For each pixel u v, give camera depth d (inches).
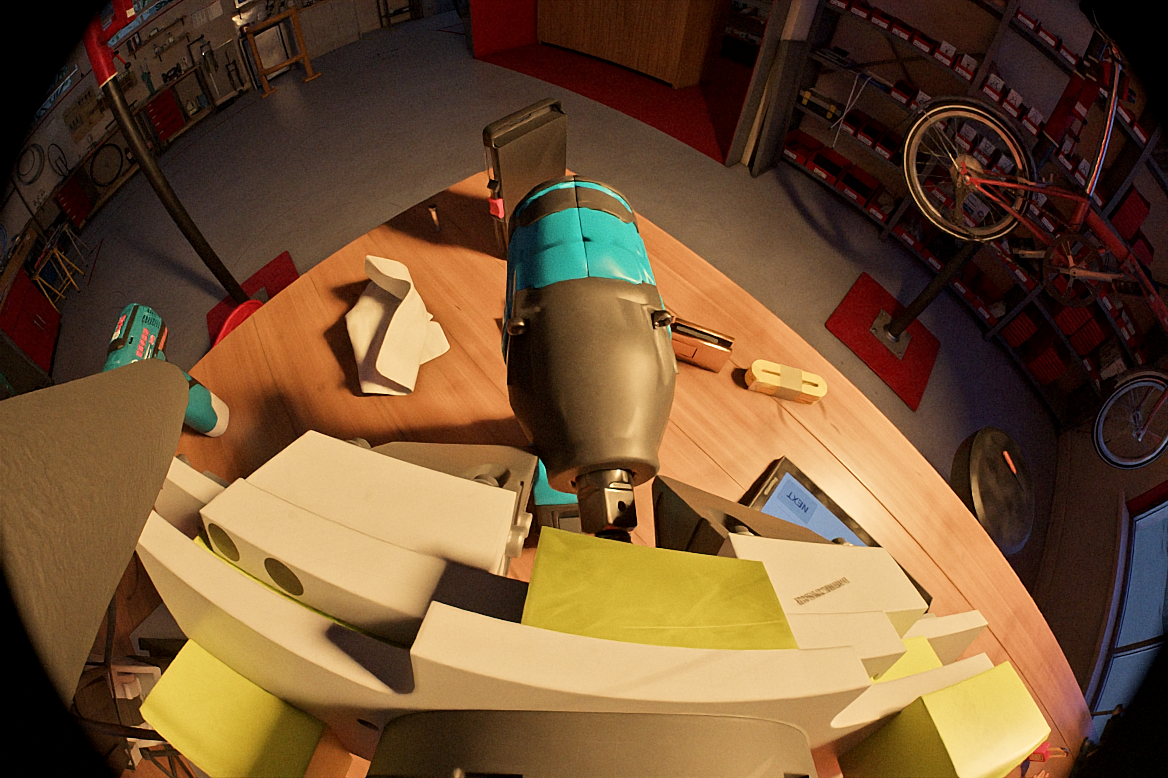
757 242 70.83
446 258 18.30
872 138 66.34
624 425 4.42
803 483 13.67
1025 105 34.59
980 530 13.08
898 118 63.16
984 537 12.89
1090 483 37.63
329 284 17.31
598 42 109.23
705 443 14.71
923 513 13.57
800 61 61.66
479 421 14.56
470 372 15.49
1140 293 11.07
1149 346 26.23
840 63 57.07
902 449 15.00
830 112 67.33
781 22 51.44
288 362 15.12
